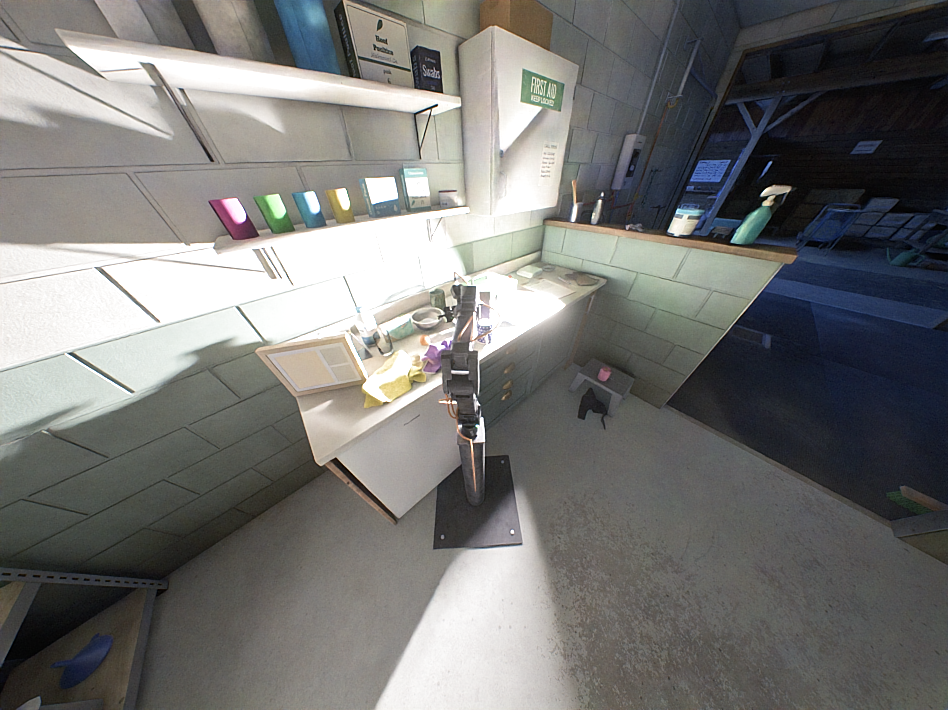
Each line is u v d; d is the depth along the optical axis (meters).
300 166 0.743
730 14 2.228
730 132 6.724
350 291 1.050
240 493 1.132
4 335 0.524
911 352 2.165
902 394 1.764
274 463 1.185
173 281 0.671
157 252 0.628
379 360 0.969
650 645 0.868
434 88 0.777
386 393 0.814
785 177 6.354
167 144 0.557
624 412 1.751
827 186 5.915
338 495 1.351
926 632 0.845
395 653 0.878
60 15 0.412
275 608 0.981
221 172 0.637
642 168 2.513
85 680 0.775
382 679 0.829
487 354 0.979
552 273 1.713
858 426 1.560
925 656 0.802
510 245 1.635
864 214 5.284
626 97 1.721
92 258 0.560
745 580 0.996
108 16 0.389
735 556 1.062
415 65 0.737
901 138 4.937
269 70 0.501
